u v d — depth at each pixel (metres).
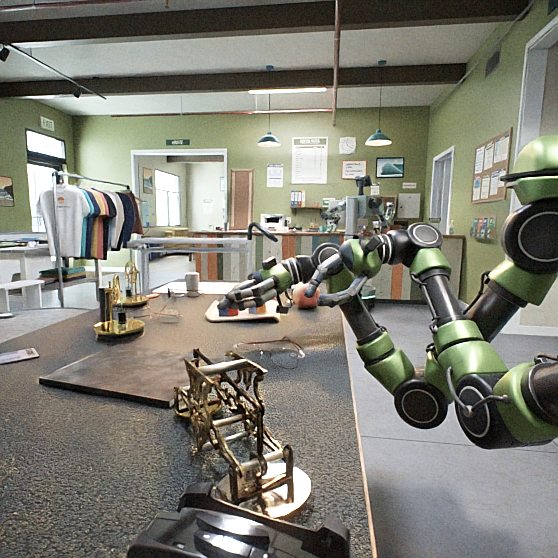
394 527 1.311
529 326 3.648
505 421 0.480
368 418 2.045
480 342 0.593
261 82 5.299
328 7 3.593
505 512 1.386
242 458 0.393
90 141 7.631
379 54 4.713
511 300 0.654
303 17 3.635
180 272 7.873
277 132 7.115
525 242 0.614
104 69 5.280
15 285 3.158
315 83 5.205
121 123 7.494
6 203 6.130
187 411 0.468
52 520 0.308
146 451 0.403
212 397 0.514
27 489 0.344
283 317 0.983
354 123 6.909
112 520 0.309
